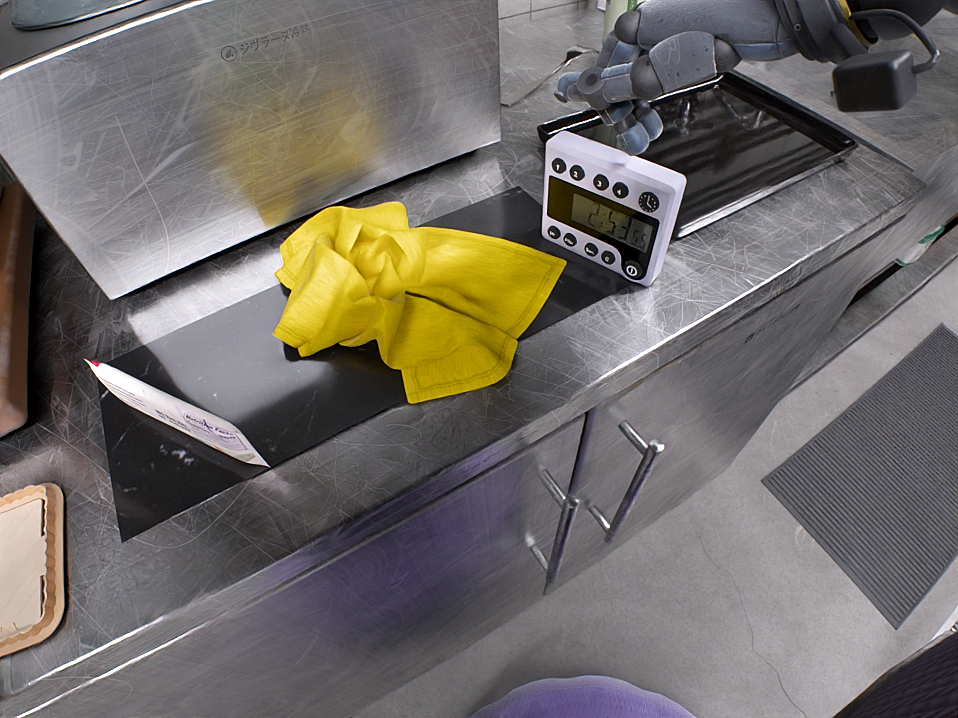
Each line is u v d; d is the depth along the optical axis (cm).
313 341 37.1
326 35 36.0
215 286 42.6
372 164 45.9
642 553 104.8
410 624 54.3
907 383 126.3
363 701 74.5
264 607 32.0
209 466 32.2
